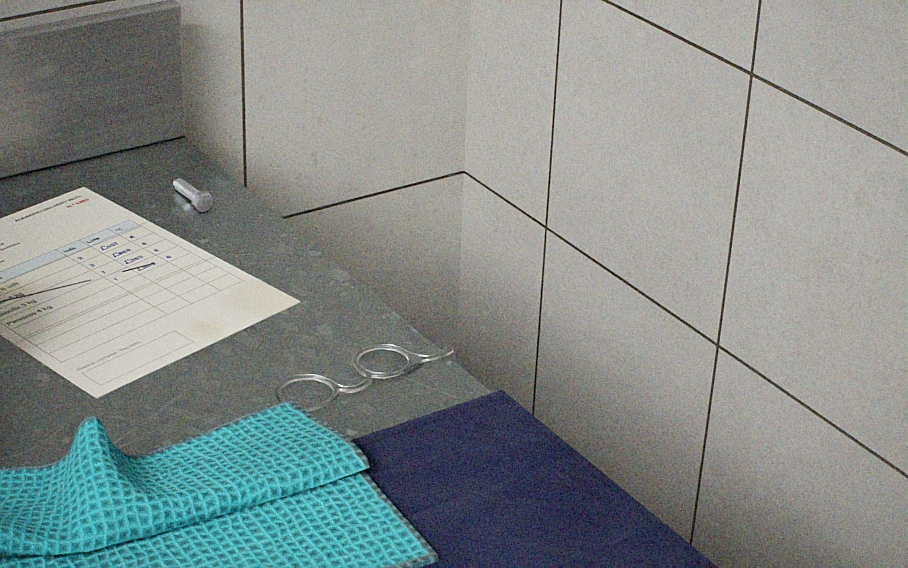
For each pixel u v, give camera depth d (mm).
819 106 1025
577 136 1246
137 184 1127
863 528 1082
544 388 1369
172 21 1149
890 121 977
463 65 1344
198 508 798
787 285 1090
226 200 1111
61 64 1116
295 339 963
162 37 1150
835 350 1066
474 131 1364
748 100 1078
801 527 1136
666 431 1242
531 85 1280
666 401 1233
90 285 1007
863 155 1003
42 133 1130
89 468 800
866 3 970
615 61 1186
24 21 1120
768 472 1152
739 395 1159
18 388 908
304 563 781
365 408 904
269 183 1289
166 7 1142
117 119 1157
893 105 972
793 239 1074
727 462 1189
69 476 810
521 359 1388
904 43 952
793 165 1057
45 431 874
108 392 907
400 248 1390
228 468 831
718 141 1113
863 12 974
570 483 849
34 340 950
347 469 838
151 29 1142
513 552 799
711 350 1174
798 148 1050
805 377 1096
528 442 879
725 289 1145
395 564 783
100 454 806
